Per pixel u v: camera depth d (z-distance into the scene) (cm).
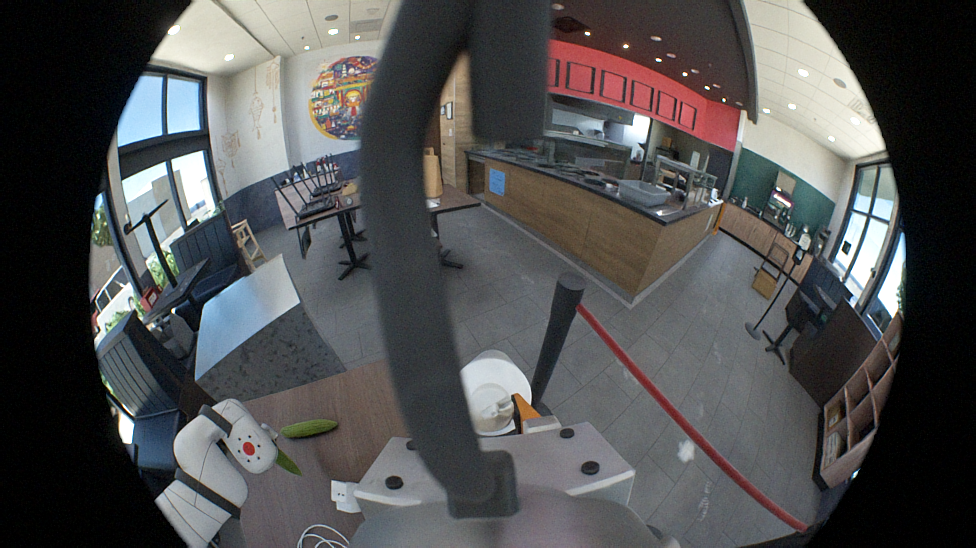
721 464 21.5
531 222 288.6
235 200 240.3
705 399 110.4
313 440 37.1
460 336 164.6
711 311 185.8
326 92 295.0
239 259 154.6
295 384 68.9
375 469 5.6
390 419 47.0
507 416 12.6
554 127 647.4
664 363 141.7
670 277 235.4
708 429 91.6
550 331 63.1
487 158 329.9
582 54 302.2
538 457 6.6
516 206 305.7
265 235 308.9
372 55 298.1
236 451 11.1
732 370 124.0
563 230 244.3
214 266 129.8
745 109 226.9
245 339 47.4
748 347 139.4
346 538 20.0
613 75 324.1
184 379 41.0
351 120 363.3
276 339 59.1
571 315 56.9
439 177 192.1
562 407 121.8
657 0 83.9
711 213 284.5
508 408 12.7
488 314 183.7
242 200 267.7
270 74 177.6
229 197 218.0
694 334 162.3
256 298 64.0
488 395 12.9
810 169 148.1
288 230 317.0
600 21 178.4
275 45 127.8
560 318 57.8
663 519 55.0
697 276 240.5
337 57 259.5
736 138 295.4
